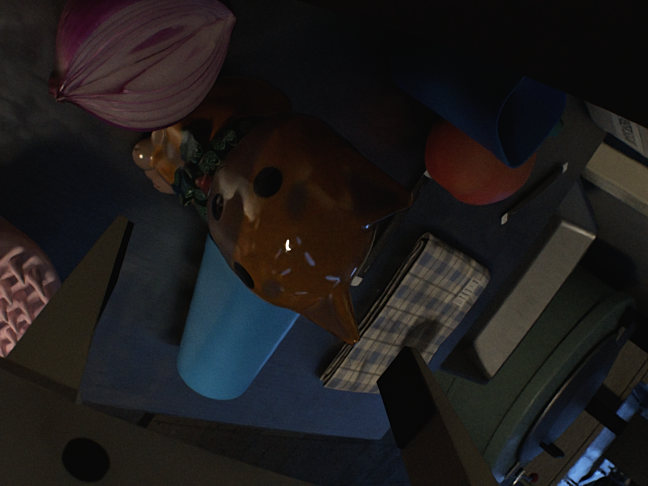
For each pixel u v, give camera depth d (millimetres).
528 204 624
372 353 553
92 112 227
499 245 628
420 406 177
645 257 1701
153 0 204
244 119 262
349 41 352
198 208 271
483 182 407
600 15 139
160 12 214
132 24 210
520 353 1445
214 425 2086
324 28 335
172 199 333
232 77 292
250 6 297
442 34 197
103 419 77
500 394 1451
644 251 1651
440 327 620
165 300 369
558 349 1397
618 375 2142
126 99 230
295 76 342
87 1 202
